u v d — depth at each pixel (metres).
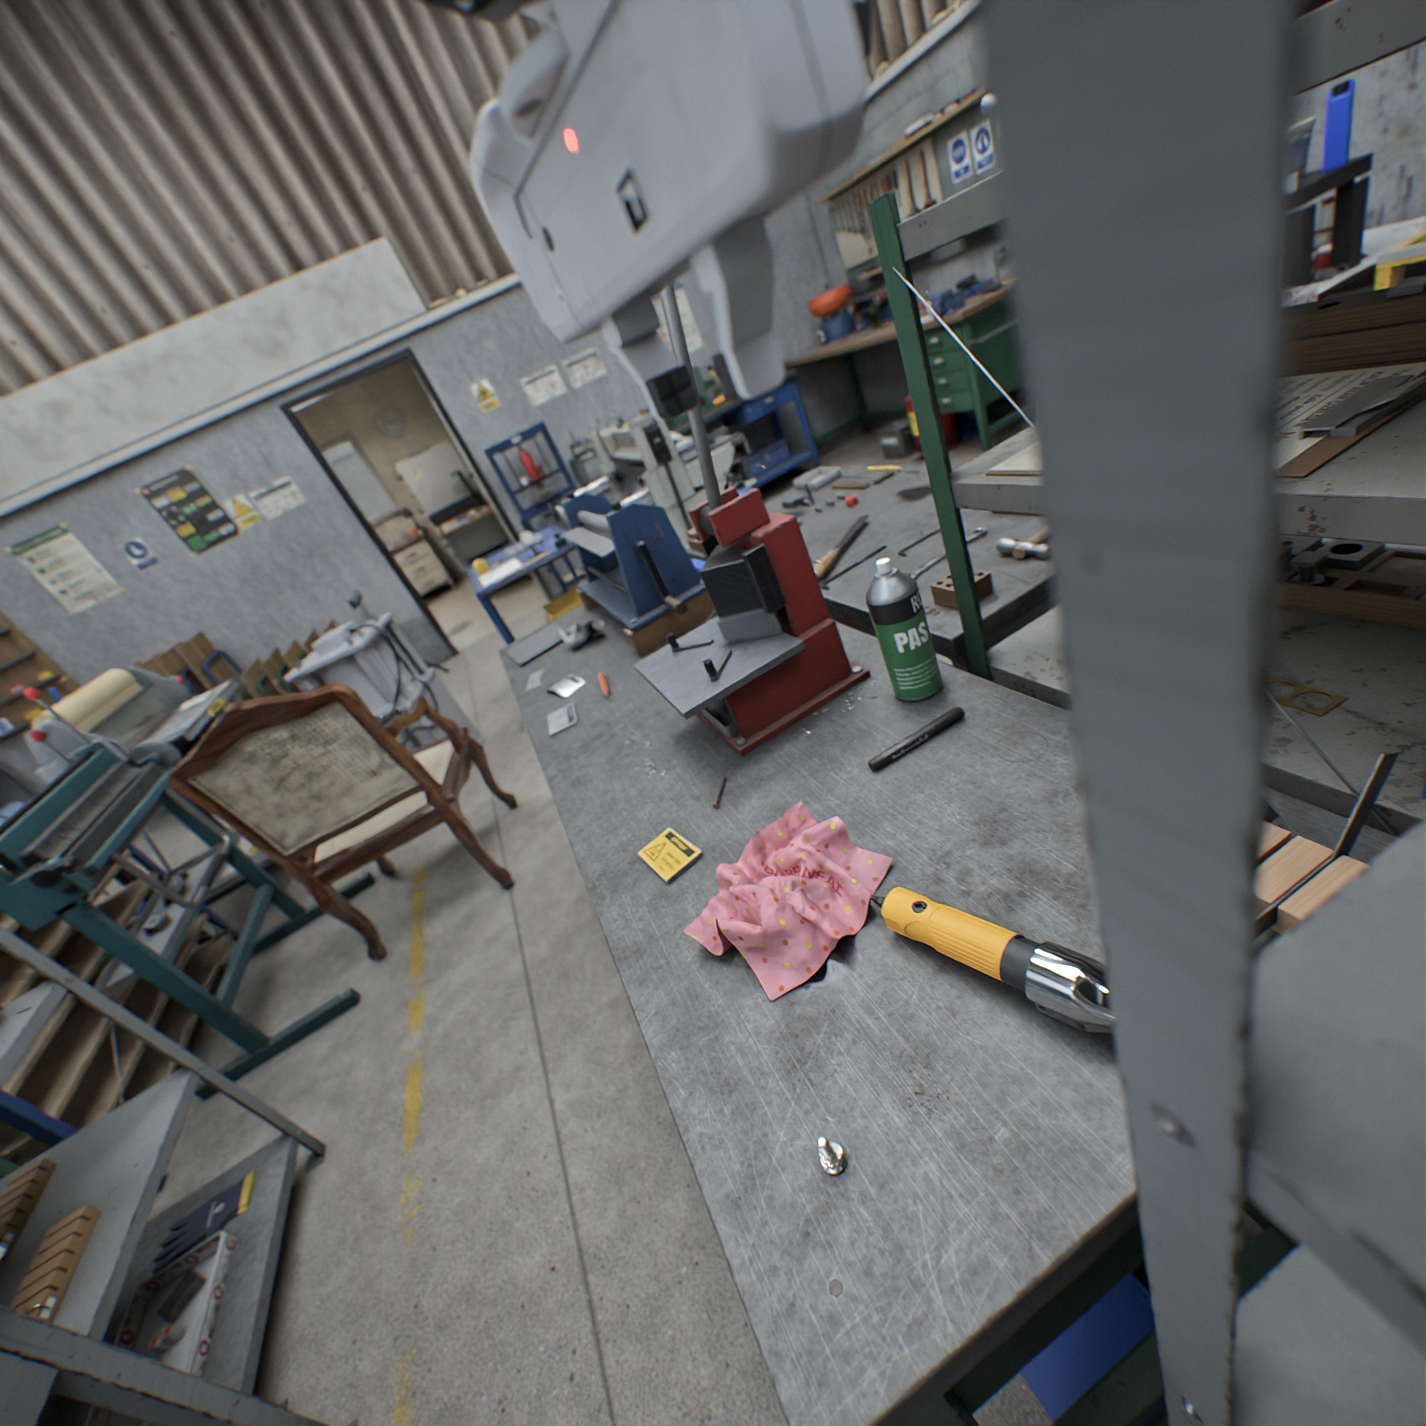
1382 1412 0.322
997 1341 0.381
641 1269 1.205
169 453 4.224
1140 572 0.101
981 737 0.766
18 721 4.400
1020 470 0.725
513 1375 1.150
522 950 2.060
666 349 0.284
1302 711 0.653
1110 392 0.089
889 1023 0.530
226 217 3.981
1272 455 0.077
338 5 3.862
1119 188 0.075
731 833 0.805
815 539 1.577
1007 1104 0.451
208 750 1.805
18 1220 1.287
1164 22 0.064
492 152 0.238
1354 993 0.188
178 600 4.516
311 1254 1.495
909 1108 0.473
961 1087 0.471
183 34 3.662
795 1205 0.452
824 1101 0.501
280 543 4.627
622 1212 1.299
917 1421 0.462
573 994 1.823
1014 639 0.954
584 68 0.186
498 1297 1.263
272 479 4.480
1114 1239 0.397
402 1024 2.002
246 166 3.936
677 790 0.930
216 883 2.857
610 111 0.187
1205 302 0.074
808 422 5.731
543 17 0.249
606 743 1.138
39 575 4.189
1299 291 2.146
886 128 4.173
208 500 4.385
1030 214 0.086
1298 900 0.455
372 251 4.259
